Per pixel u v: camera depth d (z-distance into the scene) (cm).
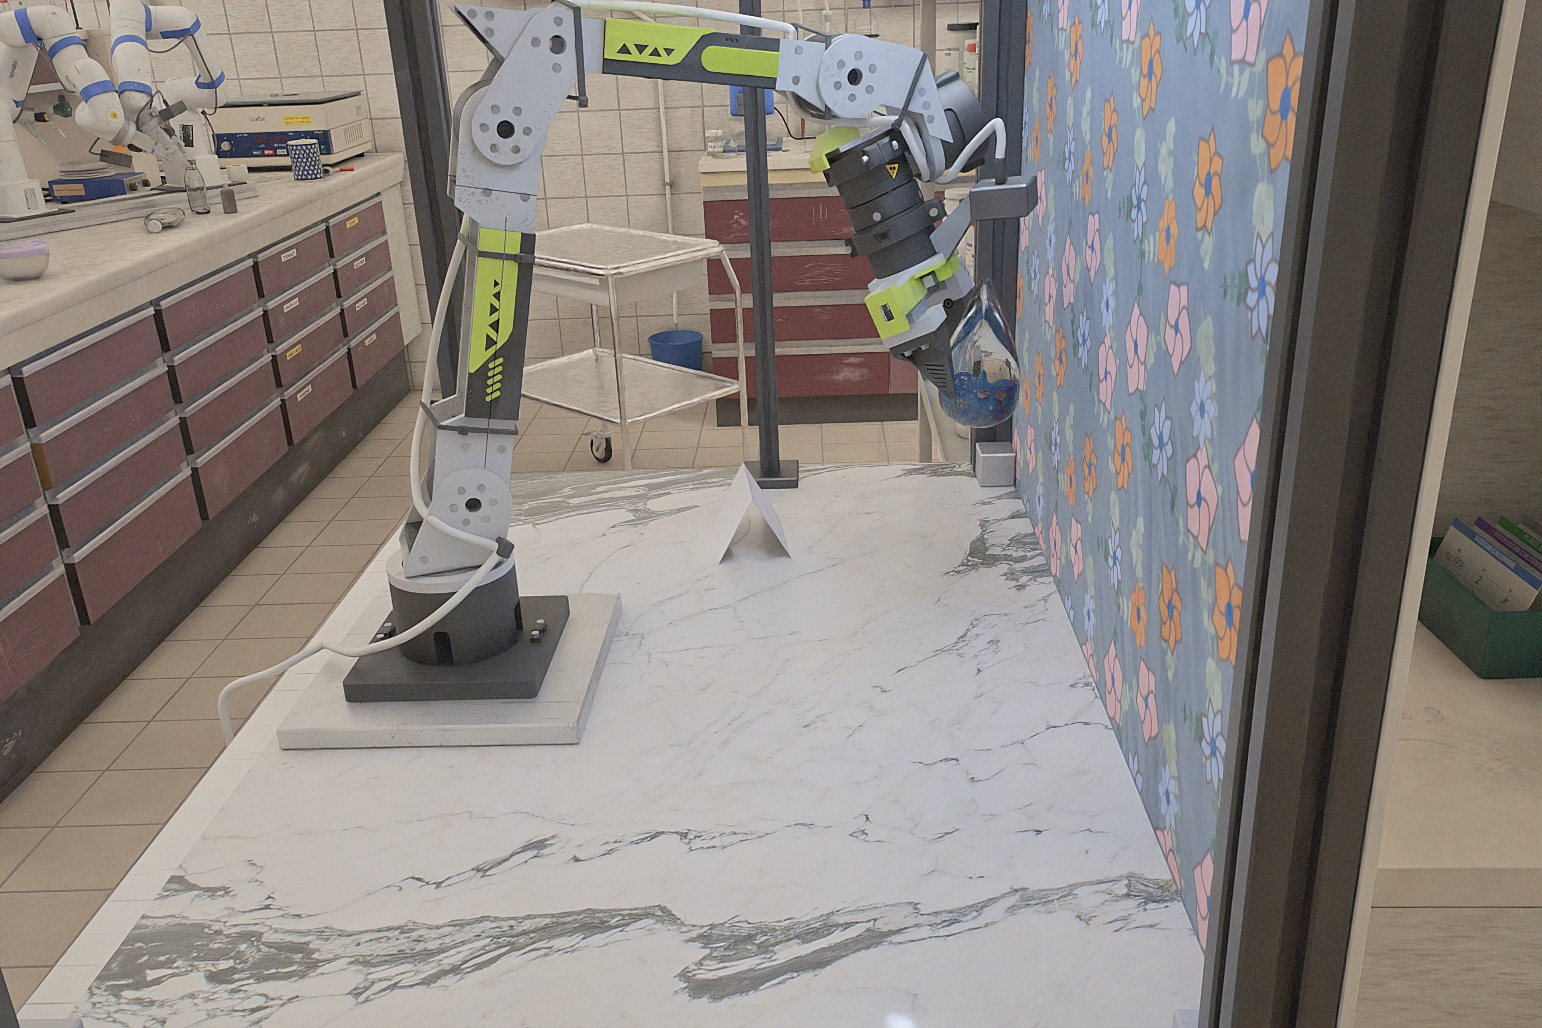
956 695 95.3
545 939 72.7
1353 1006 50.7
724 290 426.5
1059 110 104.9
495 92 84.2
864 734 90.9
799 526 126.5
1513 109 80.0
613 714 95.0
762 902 74.8
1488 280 103.5
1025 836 79.4
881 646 102.9
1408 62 38.5
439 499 92.6
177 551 322.3
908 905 74.0
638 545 123.9
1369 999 81.3
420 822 83.6
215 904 77.0
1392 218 40.2
